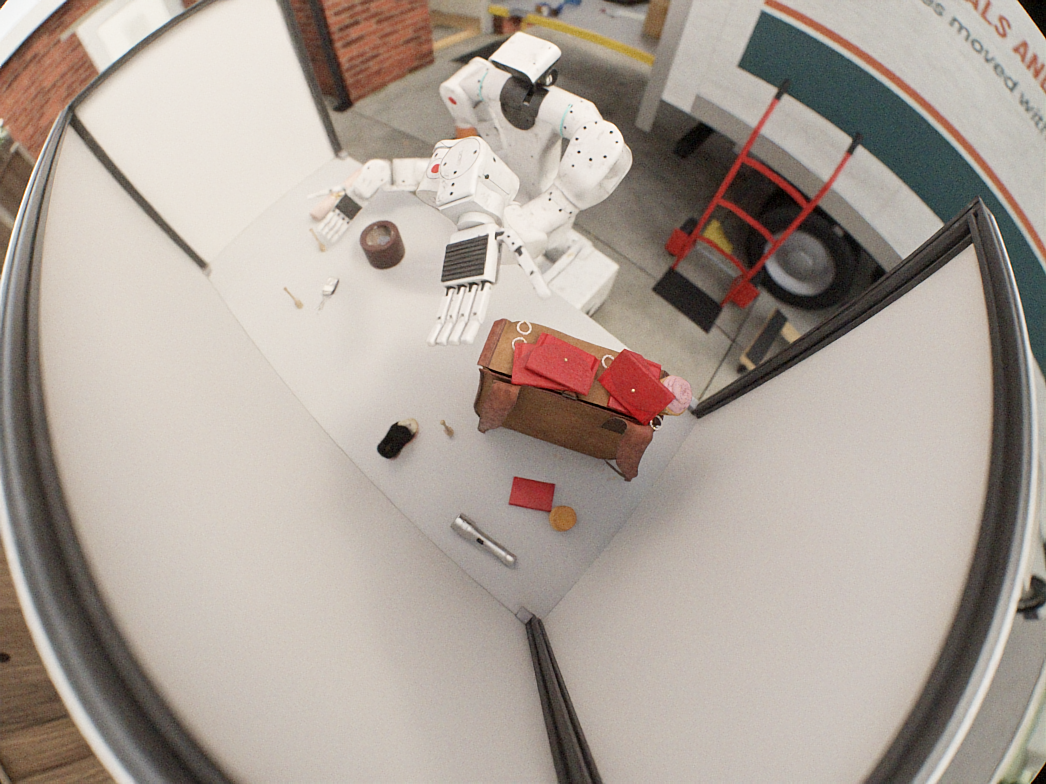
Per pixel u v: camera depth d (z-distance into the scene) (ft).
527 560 2.794
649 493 2.895
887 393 0.906
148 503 0.572
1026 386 0.285
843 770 0.268
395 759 0.533
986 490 0.308
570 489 2.959
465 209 1.516
